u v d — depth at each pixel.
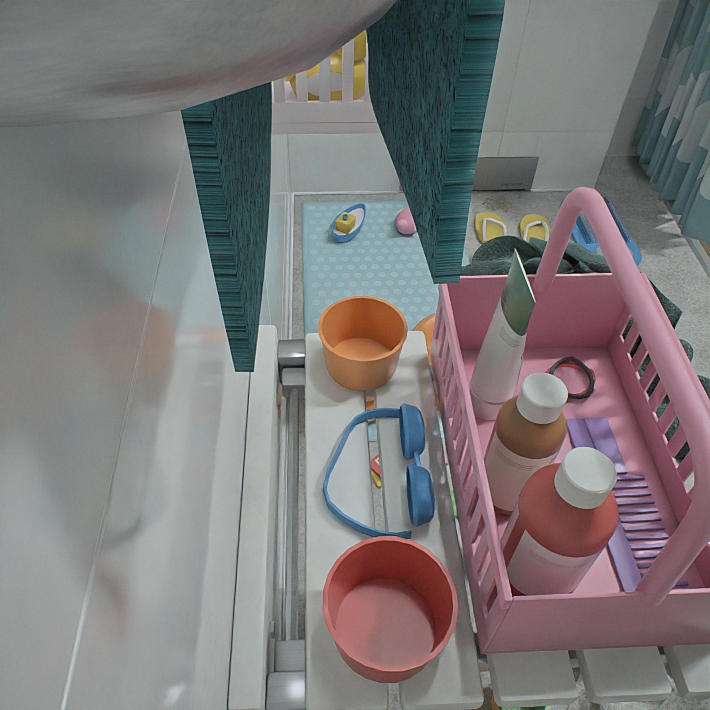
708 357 1.259
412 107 0.160
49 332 0.156
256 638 0.432
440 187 0.137
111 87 0.058
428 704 0.420
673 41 1.444
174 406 0.284
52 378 0.157
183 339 0.306
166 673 0.259
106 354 0.197
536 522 0.374
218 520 0.394
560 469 0.359
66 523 0.163
